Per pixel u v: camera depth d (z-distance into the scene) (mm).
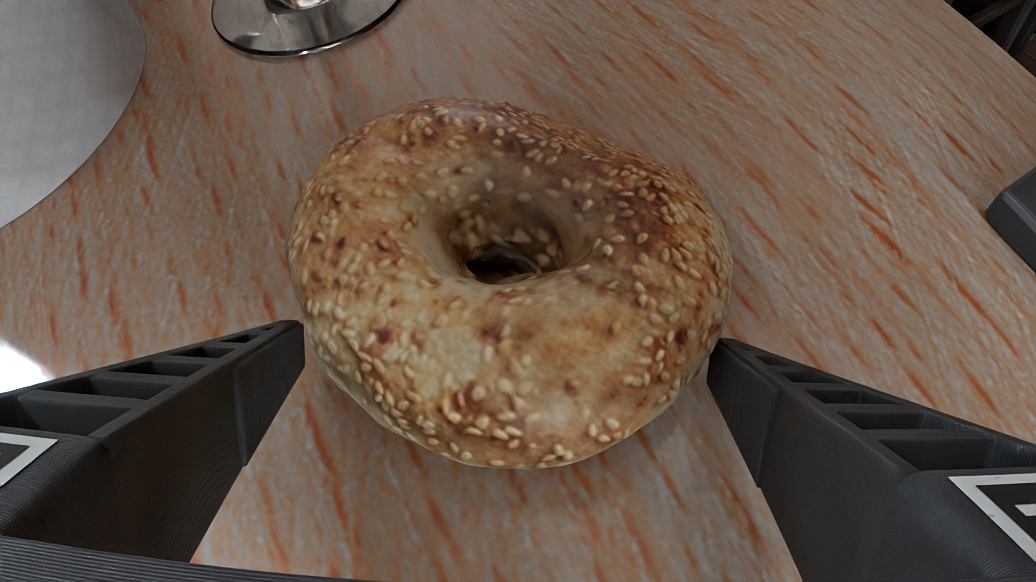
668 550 137
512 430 121
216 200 187
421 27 217
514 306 127
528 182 146
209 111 204
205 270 176
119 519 75
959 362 153
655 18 214
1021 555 56
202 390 99
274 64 213
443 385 123
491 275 170
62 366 164
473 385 121
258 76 211
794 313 161
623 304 125
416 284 131
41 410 85
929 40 207
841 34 209
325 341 134
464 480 146
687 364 128
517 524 141
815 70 201
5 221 187
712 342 132
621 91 199
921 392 150
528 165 146
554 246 144
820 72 200
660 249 130
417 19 219
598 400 121
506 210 148
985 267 165
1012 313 158
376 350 128
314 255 138
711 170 183
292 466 149
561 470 146
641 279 128
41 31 166
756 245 171
